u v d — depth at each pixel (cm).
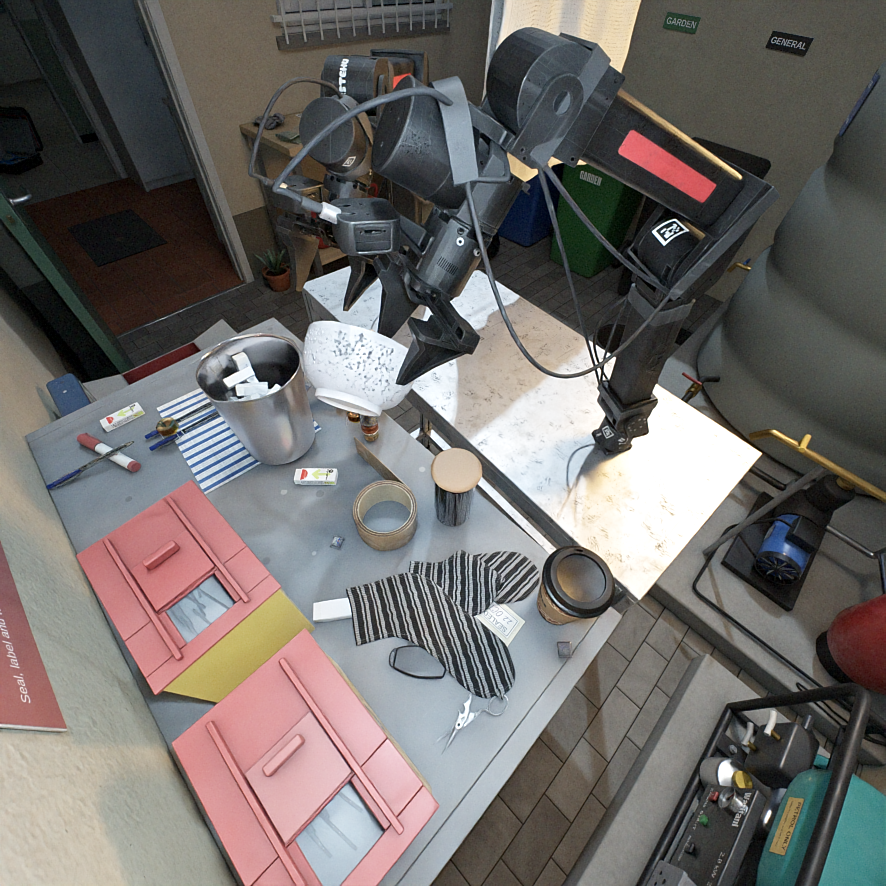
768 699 108.1
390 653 50.6
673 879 84.7
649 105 249.2
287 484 65.6
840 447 162.7
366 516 62.7
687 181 34.8
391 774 30.6
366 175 50.2
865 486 102.6
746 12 197.6
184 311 252.7
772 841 79.3
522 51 26.0
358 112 24.9
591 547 61.8
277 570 57.1
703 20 210.4
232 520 61.4
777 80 203.6
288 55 214.5
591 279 292.2
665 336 50.7
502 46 27.9
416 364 39.0
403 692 48.7
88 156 408.1
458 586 56.2
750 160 206.9
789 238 159.4
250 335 61.1
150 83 315.0
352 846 31.5
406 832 28.5
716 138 235.0
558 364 86.8
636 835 105.9
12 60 523.9
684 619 148.3
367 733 32.1
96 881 25.8
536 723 47.2
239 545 41.2
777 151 219.1
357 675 49.6
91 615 50.3
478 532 61.8
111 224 317.6
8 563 41.7
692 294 43.7
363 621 52.4
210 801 29.1
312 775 30.0
